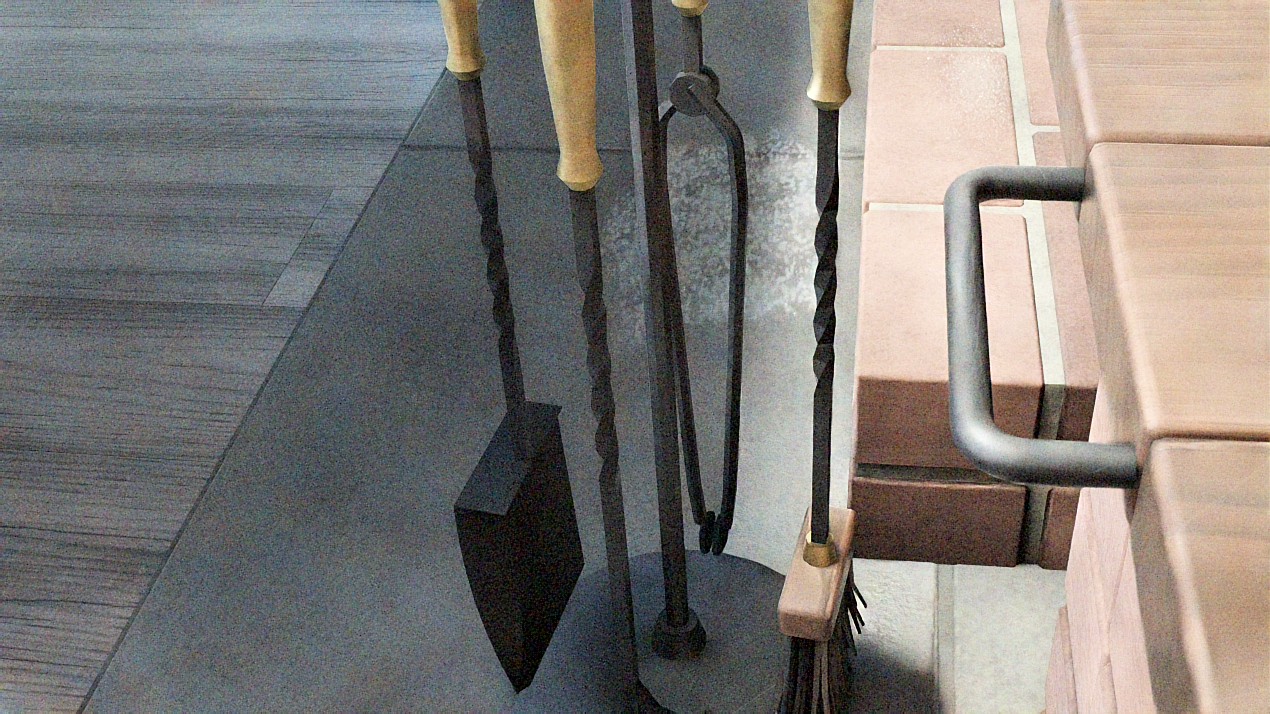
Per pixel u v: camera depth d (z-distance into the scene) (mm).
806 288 1131
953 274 369
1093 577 575
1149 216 362
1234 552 268
